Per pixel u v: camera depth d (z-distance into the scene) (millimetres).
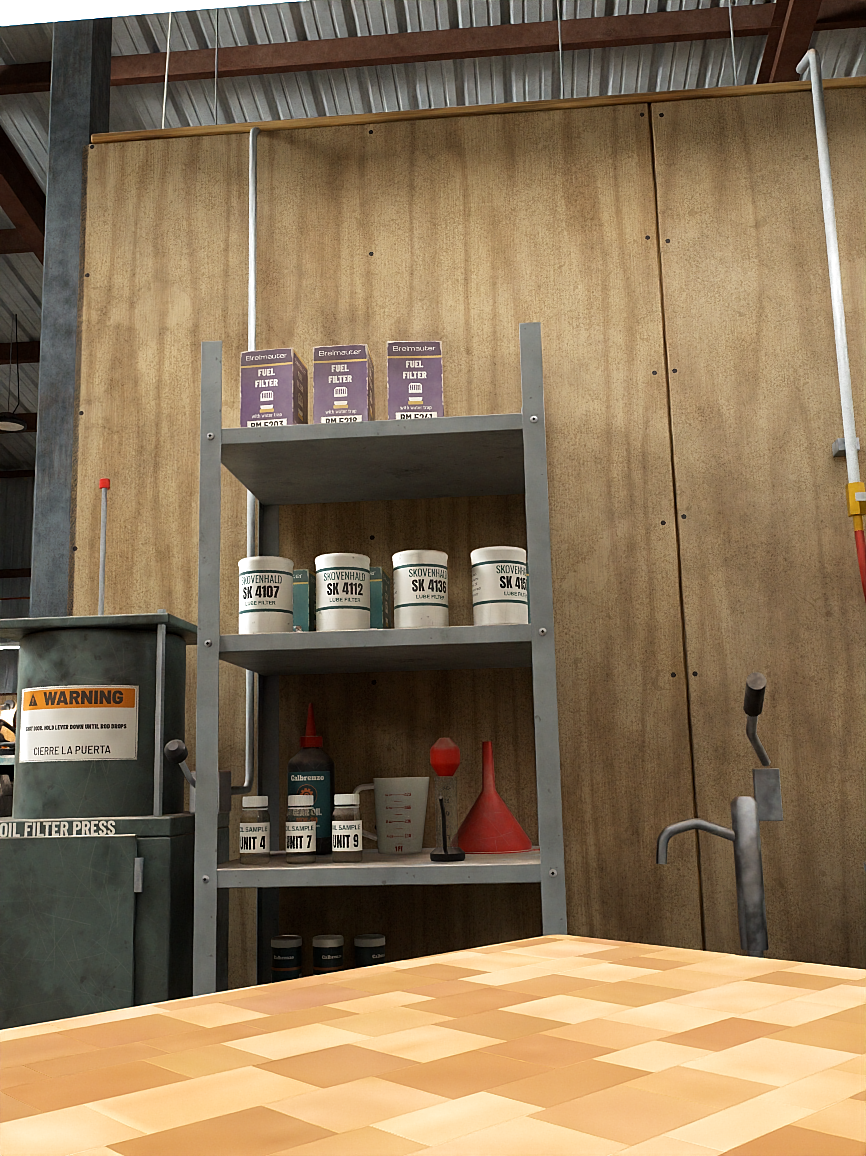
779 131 2244
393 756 2095
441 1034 567
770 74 6620
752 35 6350
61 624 1781
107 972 1647
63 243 2343
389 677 2122
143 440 2250
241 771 2116
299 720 2123
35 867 1684
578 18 6472
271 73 6584
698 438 2149
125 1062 526
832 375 2147
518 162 2283
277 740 2112
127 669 1798
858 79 2244
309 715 1996
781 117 2249
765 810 1793
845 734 2029
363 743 2105
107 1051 549
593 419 2174
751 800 1787
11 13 1867
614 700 2077
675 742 2054
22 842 1692
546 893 1619
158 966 1655
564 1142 397
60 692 1772
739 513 2117
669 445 2152
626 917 2008
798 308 2177
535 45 6393
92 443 2259
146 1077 499
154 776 1743
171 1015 630
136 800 1774
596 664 2091
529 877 1628
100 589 1916
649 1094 453
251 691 2100
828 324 2166
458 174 2290
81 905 1667
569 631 2107
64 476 2252
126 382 2276
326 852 1933
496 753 2079
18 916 1673
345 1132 414
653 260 2220
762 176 2231
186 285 2301
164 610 1788
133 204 2345
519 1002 642
